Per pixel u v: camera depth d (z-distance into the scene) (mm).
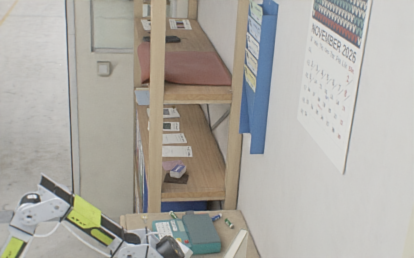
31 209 1281
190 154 2367
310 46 1336
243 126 1894
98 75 3124
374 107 1031
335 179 1213
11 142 4363
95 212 1359
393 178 966
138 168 2967
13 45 6836
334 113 1199
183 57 2260
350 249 1142
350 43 1118
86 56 3073
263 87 1680
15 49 6685
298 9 1432
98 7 9145
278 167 1618
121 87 3171
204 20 2806
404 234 932
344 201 1168
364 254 1080
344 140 1149
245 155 2004
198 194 2088
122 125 3258
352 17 1108
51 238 3236
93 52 3096
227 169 2064
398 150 948
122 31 7778
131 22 8305
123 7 9257
